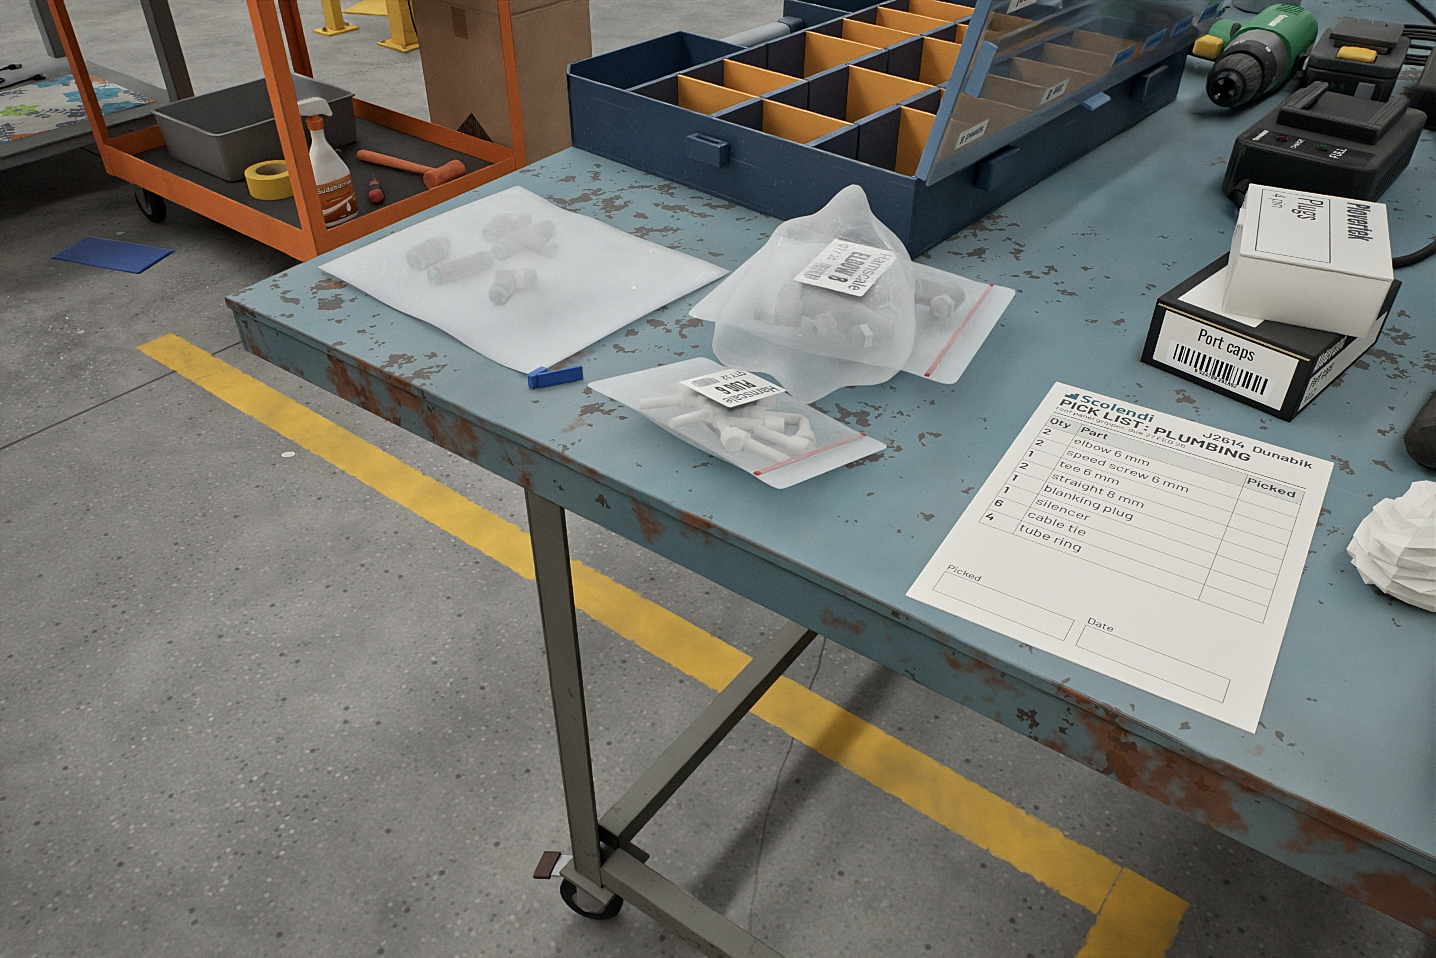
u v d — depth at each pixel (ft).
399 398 2.105
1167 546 1.689
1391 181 2.776
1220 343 1.994
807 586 1.675
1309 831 1.349
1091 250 2.520
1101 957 4.099
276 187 8.263
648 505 1.809
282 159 8.810
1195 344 2.030
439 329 2.205
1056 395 2.027
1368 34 3.344
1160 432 1.934
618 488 1.824
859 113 3.021
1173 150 3.028
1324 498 1.791
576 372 2.045
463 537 5.987
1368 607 1.588
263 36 6.640
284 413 6.930
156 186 8.527
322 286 2.347
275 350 2.303
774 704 5.063
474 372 2.076
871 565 1.651
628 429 1.930
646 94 2.831
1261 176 2.672
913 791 4.685
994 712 1.572
